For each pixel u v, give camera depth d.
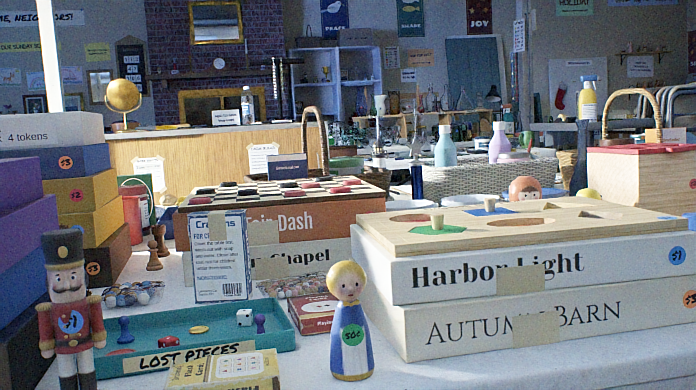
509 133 5.351
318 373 0.567
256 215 0.917
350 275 0.541
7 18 7.439
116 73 7.732
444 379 0.538
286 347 0.622
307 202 0.929
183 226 0.903
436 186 1.426
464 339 0.586
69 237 0.494
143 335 0.690
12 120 0.912
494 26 8.599
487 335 0.591
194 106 7.921
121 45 7.693
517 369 0.550
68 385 0.509
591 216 0.716
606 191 1.217
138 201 1.271
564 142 4.064
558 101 8.755
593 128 3.368
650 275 0.621
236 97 8.008
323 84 7.946
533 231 0.616
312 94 8.207
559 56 8.824
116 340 0.679
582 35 8.859
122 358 0.583
